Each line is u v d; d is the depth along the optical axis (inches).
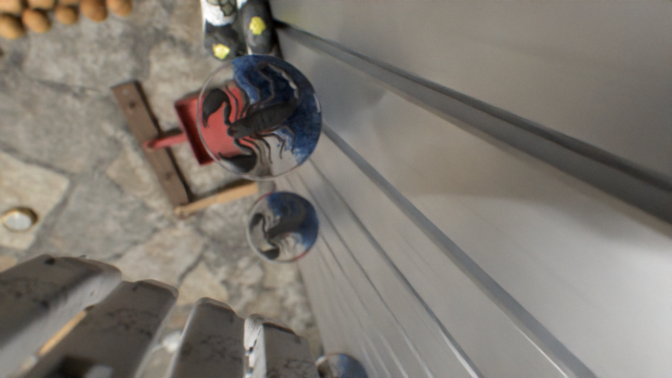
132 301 3.15
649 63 2.16
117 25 39.06
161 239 52.61
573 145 3.34
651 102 2.22
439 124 4.44
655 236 2.48
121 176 46.40
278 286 66.24
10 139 39.88
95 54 39.44
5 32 33.17
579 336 3.47
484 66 3.41
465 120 4.10
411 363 9.40
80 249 48.60
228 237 57.01
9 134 39.61
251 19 10.23
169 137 43.98
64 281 2.99
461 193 4.51
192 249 55.44
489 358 5.31
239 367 2.87
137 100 42.38
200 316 3.43
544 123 3.00
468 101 4.49
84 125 42.03
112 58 40.20
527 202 3.50
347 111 7.36
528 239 3.66
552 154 3.30
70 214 46.04
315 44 8.34
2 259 45.30
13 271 2.81
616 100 2.41
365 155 7.26
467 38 3.49
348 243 11.47
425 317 7.24
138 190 48.08
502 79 3.26
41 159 41.97
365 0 5.10
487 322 5.01
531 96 3.03
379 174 7.50
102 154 44.32
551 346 4.07
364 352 16.12
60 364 2.16
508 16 2.97
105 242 49.51
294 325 72.92
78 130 42.03
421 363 8.64
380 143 6.35
